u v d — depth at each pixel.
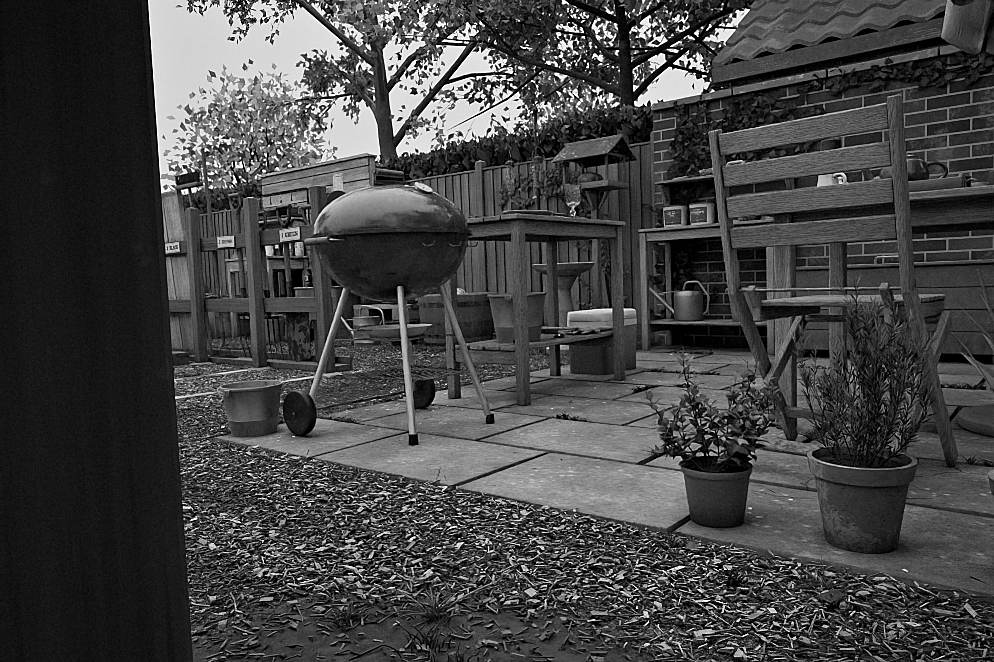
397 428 2.701
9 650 0.137
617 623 1.145
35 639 0.141
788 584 1.246
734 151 1.864
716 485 1.509
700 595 1.205
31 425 0.140
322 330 4.354
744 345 5.089
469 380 3.960
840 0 5.242
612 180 5.187
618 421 2.676
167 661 0.161
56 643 0.144
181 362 5.258
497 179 6.400
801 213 2.364
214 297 8.020
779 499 1.701
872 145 1.630
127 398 0.153
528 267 6.253
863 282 4.121
